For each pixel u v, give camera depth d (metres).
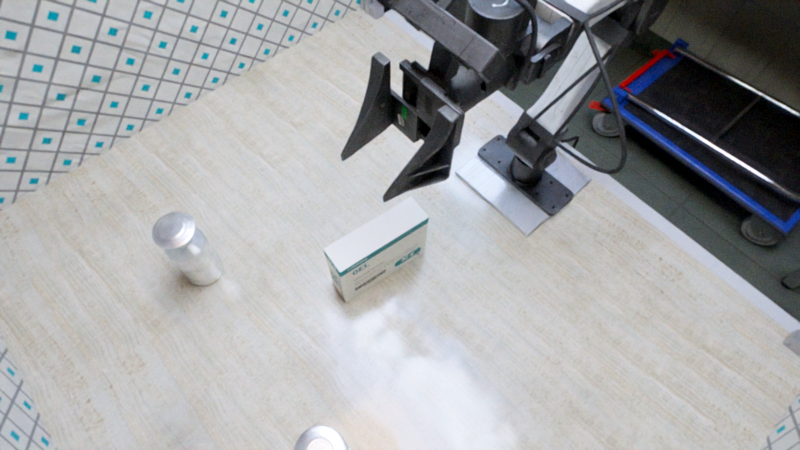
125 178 0.997
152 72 0.980
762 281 1.699
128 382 0.804
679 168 1.928
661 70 1.930
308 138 1.047
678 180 1.900
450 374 0.812
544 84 2.139
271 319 0.856
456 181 0.995
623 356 0.827
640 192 1.873
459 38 0.447
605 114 1.911
